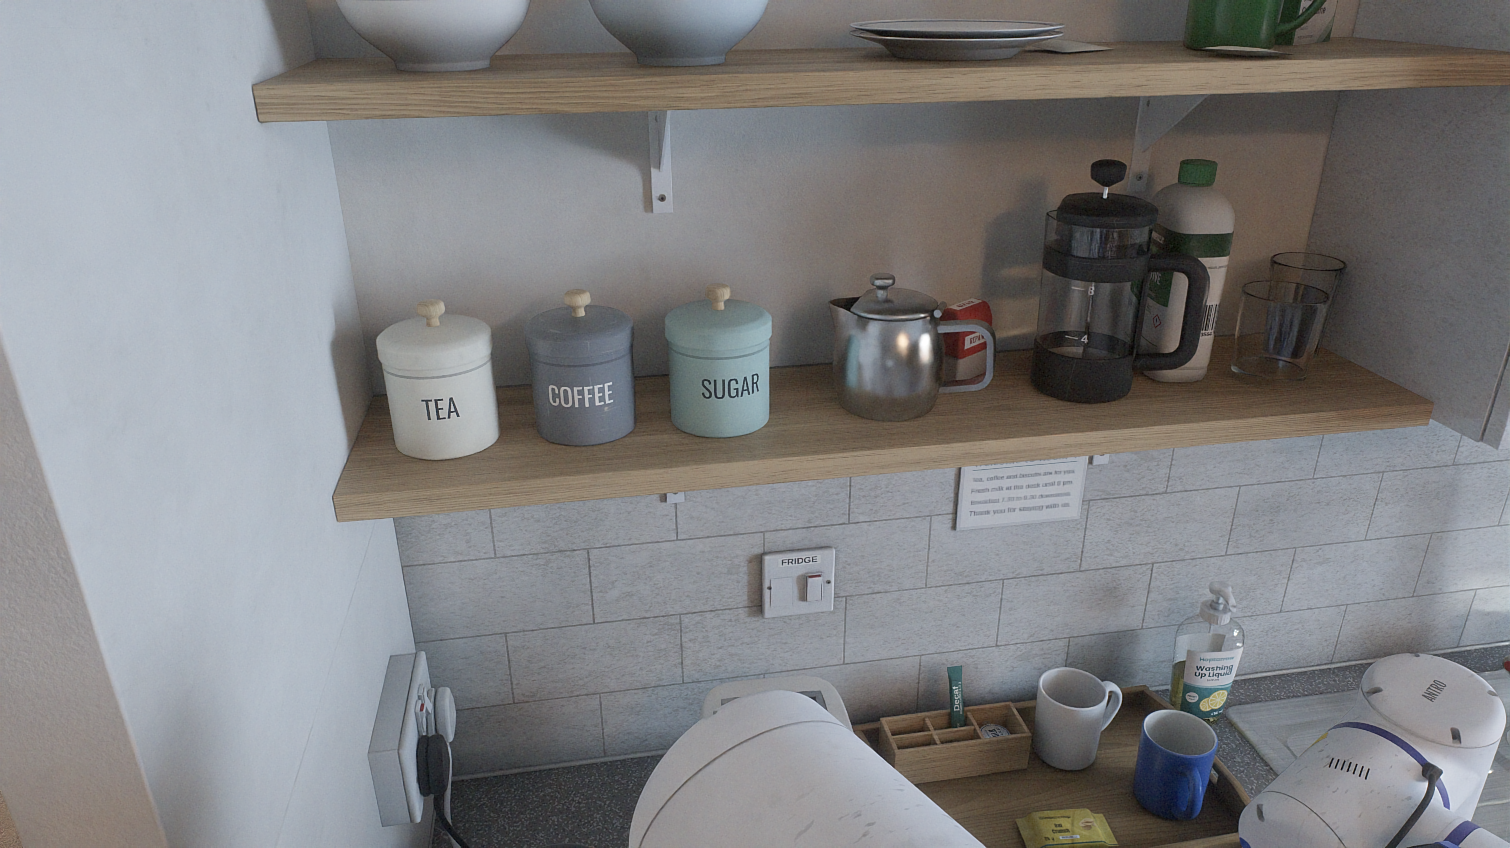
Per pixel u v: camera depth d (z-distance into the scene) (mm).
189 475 547
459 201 984
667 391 1044
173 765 498
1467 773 809
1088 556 1281
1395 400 1011
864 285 1091
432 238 993
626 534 1153
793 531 1190
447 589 1141
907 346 937
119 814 473
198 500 556
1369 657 1442
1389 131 1036
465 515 1108
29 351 397
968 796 1201
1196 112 1079
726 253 1051
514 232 1004
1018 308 1135
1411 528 1358
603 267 1034
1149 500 1263
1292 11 958
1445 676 845
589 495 884
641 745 1277
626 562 1167
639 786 1232
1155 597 1328
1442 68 864
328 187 920
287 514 717
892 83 788
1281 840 781
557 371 896
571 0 930
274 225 742
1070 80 812
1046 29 820
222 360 611
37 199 413
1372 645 1433
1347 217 1101
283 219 766
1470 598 1430
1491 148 924
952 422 970
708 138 1001
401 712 944
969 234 1089
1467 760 805
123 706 452
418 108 736
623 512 1141
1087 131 1066
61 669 438
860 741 473
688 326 905
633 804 1205
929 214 1072
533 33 936
